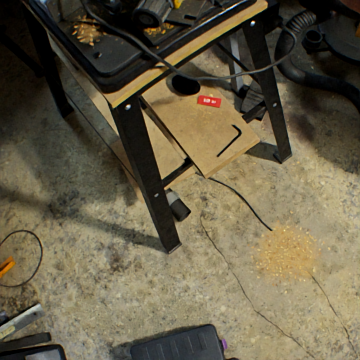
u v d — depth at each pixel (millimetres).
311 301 1446
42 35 1067
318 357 1414
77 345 1433
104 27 687
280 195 1509
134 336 1436
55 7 651
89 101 1587
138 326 1442
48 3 629
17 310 1456
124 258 1481
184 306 1451
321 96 1572
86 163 1542
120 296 1460
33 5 730
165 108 1102
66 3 662
